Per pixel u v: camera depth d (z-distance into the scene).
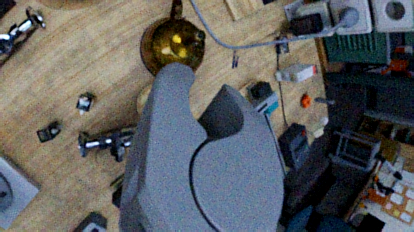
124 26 0.264
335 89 2.051
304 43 0.471
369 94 2.723
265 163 0.077
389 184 1.923
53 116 0.242
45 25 0.205
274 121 0.474
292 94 0.487
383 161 1.590
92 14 0.236
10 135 0.208
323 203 2.416
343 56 0.550
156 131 0.059
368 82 0.489
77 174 0.277
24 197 0.220
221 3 0.330
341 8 0.269
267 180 0.069
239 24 0.359
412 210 1.411
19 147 0.219
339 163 2.321
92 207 0.301
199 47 0.283
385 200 1.645
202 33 0.203
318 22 0.313
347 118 2.479
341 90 2.155
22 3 0.176
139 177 0.054
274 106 0.362
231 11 0.333
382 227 1.476
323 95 0.578
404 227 1.350
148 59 0.271
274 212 0.058
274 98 0.345
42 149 0.240
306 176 2.165
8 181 0.203
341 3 0.262
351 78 0.545
